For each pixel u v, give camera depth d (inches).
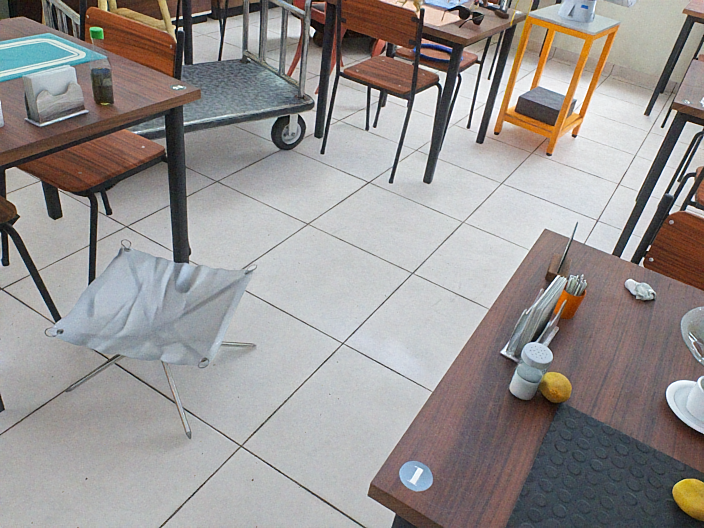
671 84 194.37
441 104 110.39
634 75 198.79
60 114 56.41
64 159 73.45
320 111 125.90
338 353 78.42
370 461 65.85
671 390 37.90
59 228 91.40
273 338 78.94
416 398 74.10
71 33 147.49
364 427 69.43
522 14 122.07
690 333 43.88
